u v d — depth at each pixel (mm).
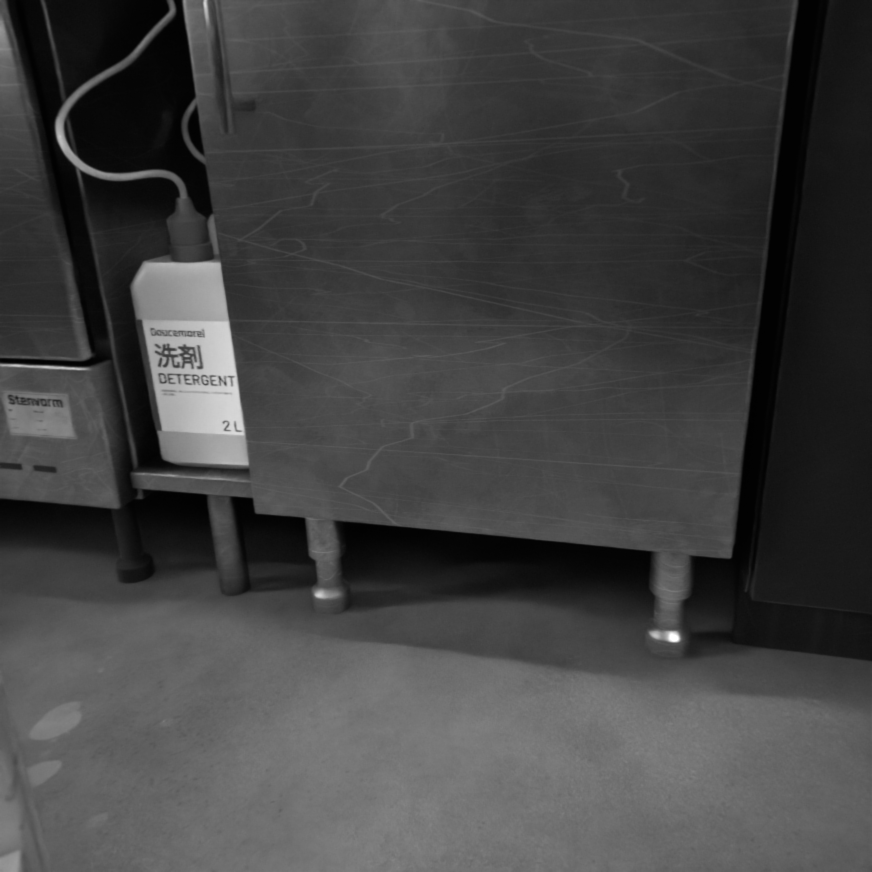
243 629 785
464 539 941
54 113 688
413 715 660
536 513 657
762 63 504
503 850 535
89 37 706
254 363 675
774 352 596
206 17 540
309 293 639
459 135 566
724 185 534
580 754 613
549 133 550
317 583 811
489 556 901
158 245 815
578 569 869
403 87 564
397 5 546
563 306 589
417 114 568
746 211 536
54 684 717
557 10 522
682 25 507
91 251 727
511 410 630
